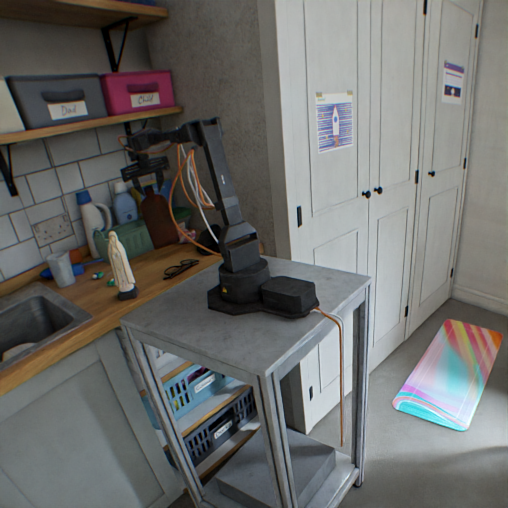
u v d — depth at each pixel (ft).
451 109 6.162
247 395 5.688
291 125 3.567
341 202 4.751
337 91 3.861
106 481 3.957
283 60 3.114
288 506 3.477
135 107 3.610
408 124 5.260
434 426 6.295
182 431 4.692
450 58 5.469
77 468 3.592
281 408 2.846
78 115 3.193
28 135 2.917
